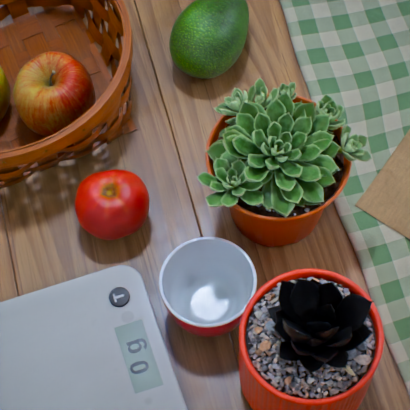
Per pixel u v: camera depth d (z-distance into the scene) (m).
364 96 0.913
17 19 0.973
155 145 0.901
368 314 0.723
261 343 0.706
